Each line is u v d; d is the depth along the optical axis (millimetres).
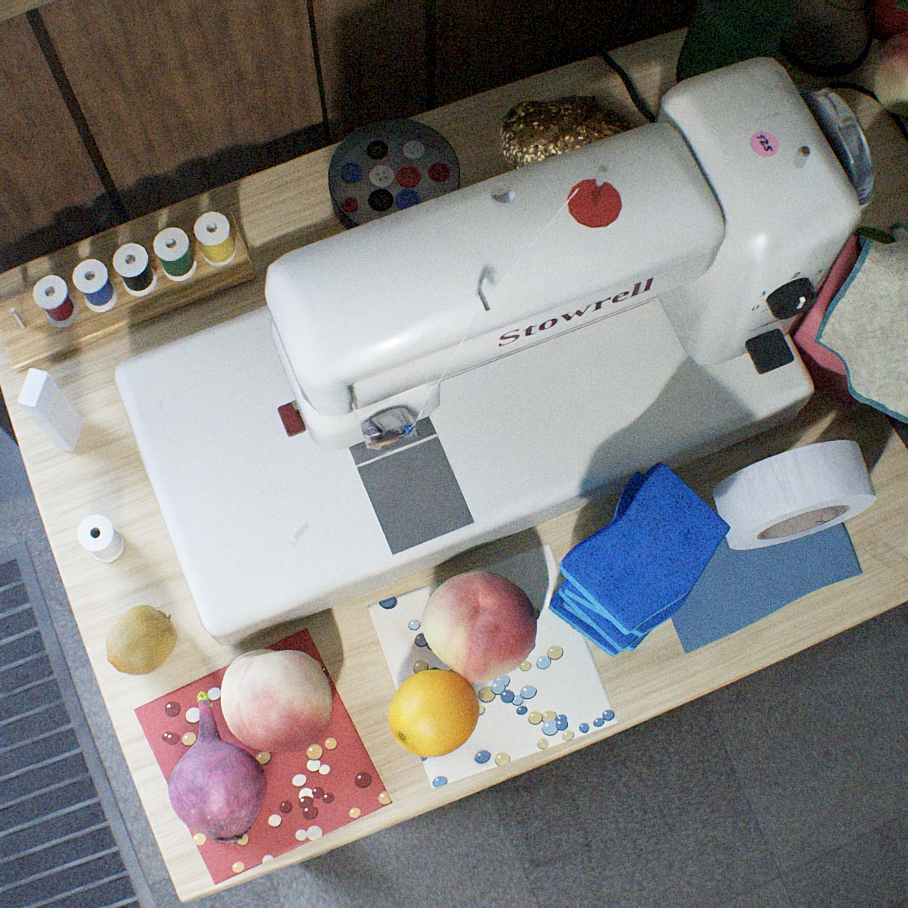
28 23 931
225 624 991
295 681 975
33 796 1743
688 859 1733
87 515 1088
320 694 986
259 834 1018
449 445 1029
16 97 1007
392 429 884
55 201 1170
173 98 1101
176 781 971
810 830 1743
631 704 1049
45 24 941
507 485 1020
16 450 1878
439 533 1009
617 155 849
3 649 1801
